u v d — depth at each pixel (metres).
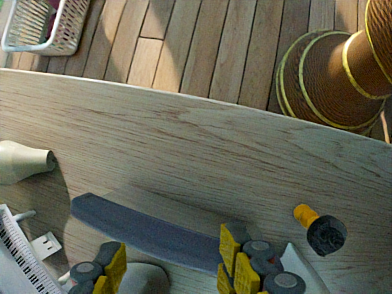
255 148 0.238
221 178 0.242
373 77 0.547
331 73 0.742
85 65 1.170
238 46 1.085
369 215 0.225
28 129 0.267
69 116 0.259
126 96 0.251
